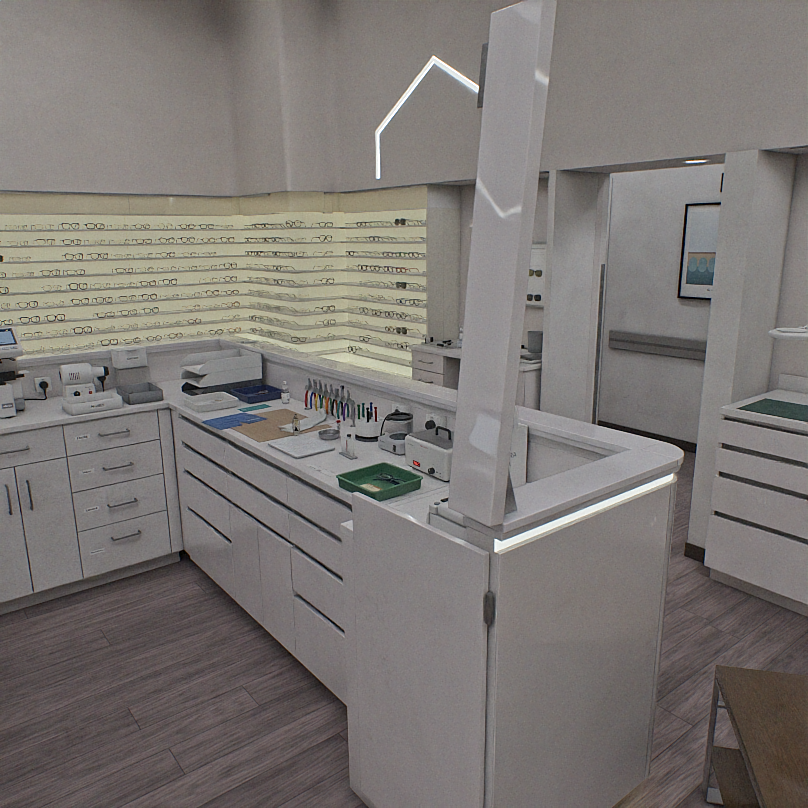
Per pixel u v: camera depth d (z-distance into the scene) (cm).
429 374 492.5
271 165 561.9
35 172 520.7
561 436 207.7
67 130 528.8
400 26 482.8
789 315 343.8
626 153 360.2
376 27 503.5
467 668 153.8
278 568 266.2
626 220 552.1
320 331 615.6
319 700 256.0
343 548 194.7
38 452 307.5
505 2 407.0
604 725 184.2
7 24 492.9
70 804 210.2
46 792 214.8
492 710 153.0
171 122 575.2
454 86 450.7
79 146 535.9
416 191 503.2
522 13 124.0
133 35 545.1
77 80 526.7
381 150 521.5
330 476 231.7
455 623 154.4
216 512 310.1
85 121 535.3
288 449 257.9
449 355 469.8
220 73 592.4
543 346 421.8
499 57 128.9
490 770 157.0
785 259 341.2
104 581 343.9
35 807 209.2
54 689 263.8
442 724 164.6
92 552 330.7
